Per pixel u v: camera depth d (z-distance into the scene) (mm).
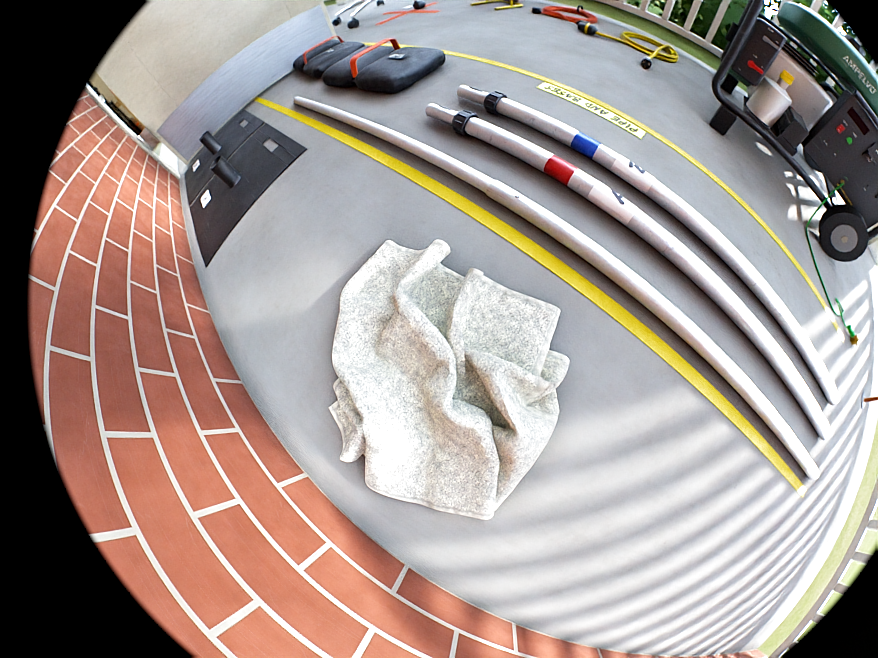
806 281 379
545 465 323
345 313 332
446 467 307
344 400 327
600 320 375
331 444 334
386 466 293
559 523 296
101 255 121
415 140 446
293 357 371
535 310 369
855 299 352
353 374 302
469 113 438
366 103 548
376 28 791
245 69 522
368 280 375
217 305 404
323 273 409
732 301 335
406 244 417
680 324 335
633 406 339
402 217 432
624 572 258
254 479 221
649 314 374
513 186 442
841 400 279
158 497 78
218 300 407
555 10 802
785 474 263
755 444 297
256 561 122
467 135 475
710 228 370
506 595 259
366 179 462
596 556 274
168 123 386
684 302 378
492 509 277
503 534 295
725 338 357
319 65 581
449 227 423
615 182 444
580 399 346
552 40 651
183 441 159
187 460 147
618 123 495
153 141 363
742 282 384
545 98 523
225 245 446
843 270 384
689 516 277
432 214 431
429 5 886
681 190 442
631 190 439
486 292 380
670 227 416
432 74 575
